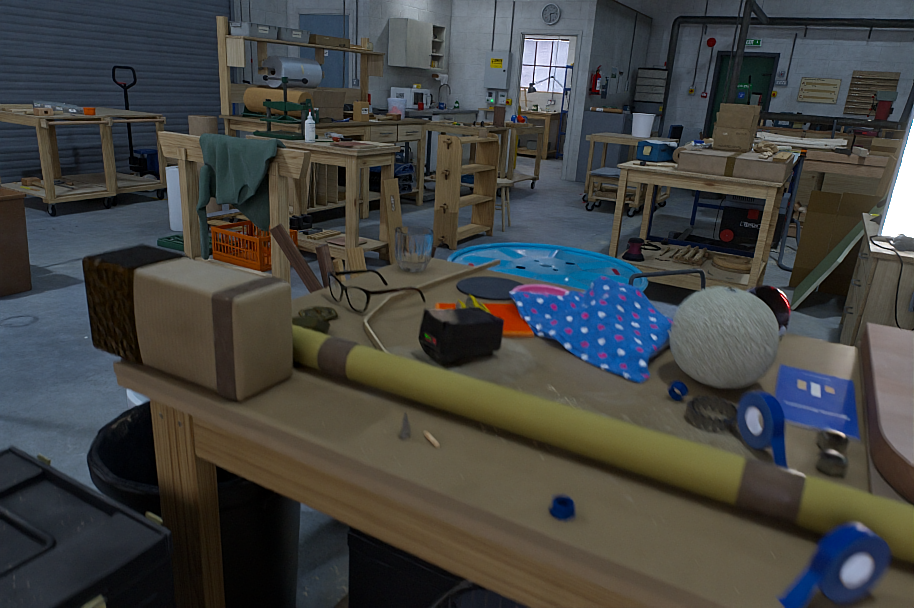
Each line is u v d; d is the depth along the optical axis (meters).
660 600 0.586
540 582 0.684
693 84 11.447
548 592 0.682
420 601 1.264
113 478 1.231
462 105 10.340
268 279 0.860
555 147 12.886
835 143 6.621
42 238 4.833
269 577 1.398
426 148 9.142
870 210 4.490
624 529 0.640
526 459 0.748
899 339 1.080
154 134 7.536
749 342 0.895
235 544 1.300
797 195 8.395
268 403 0.834
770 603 0.558
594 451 0.735
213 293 0.799
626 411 0.878
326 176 5.713
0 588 0.729
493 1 9.668
